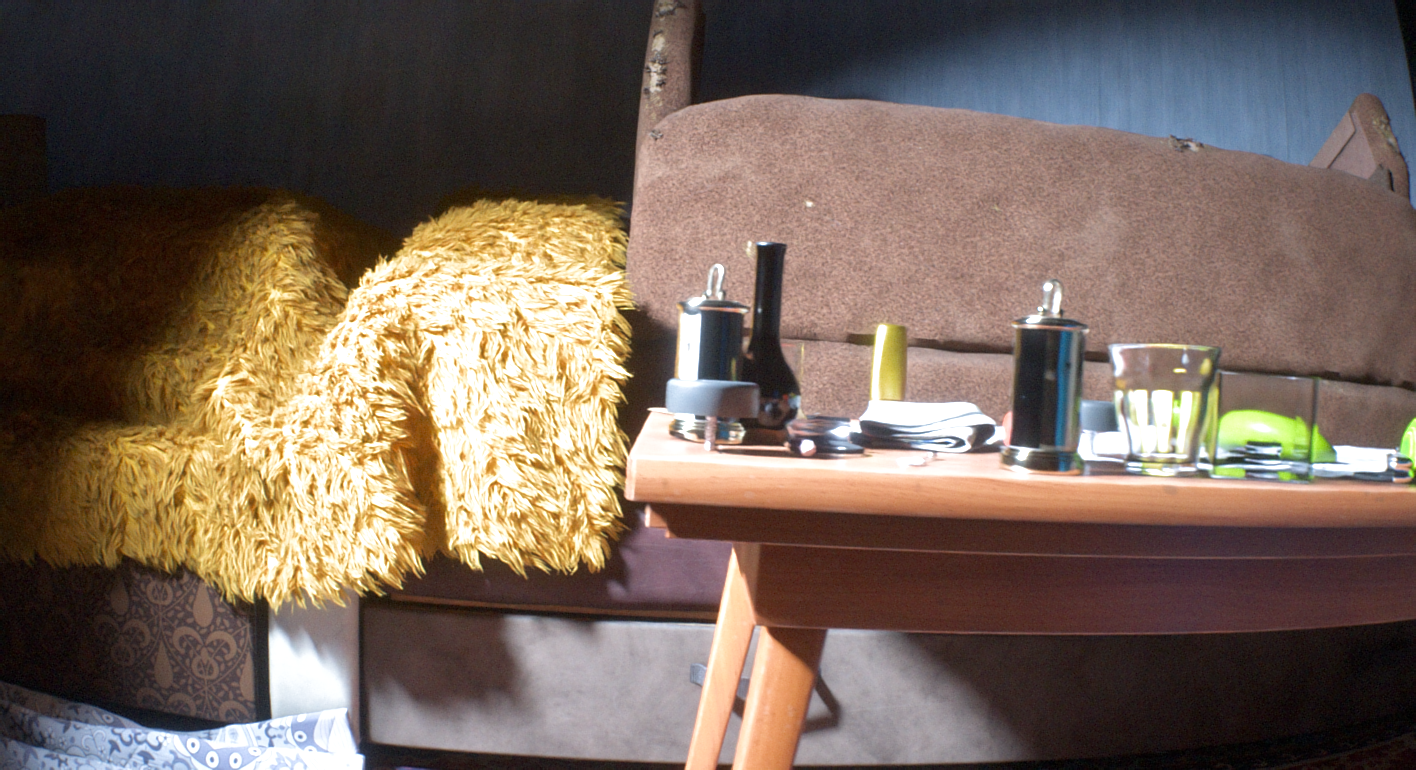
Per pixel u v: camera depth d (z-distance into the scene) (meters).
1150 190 1.579
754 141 1.580
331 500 1.236
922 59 2.276
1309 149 2.365
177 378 1.415
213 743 1.182
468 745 1.386
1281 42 2.351
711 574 1.392
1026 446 0.715
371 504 1.253
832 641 1.420
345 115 2.180
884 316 1.538
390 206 2.195
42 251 1.511
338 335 1.317
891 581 0.733
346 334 1.309
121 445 1.315
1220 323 1.554
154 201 1.593
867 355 1.546
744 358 0.855
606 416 1.354
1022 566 0.734
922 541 0.687
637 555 1.382
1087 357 1.558
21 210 1.583
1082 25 2.304
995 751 1.446
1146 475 0.739
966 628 0.735
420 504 1.347
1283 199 1.592
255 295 1.494
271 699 1.344
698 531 0.684
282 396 1.411
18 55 2.097
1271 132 2.354
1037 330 0.711
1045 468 0.702
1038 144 1.587
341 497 1.248
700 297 1.552
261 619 1.396
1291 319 1.554
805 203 1.561
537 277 1.375
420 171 2.198
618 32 2.221
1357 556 0.694
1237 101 2.343
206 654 1.354
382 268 1.363
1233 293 1.558
